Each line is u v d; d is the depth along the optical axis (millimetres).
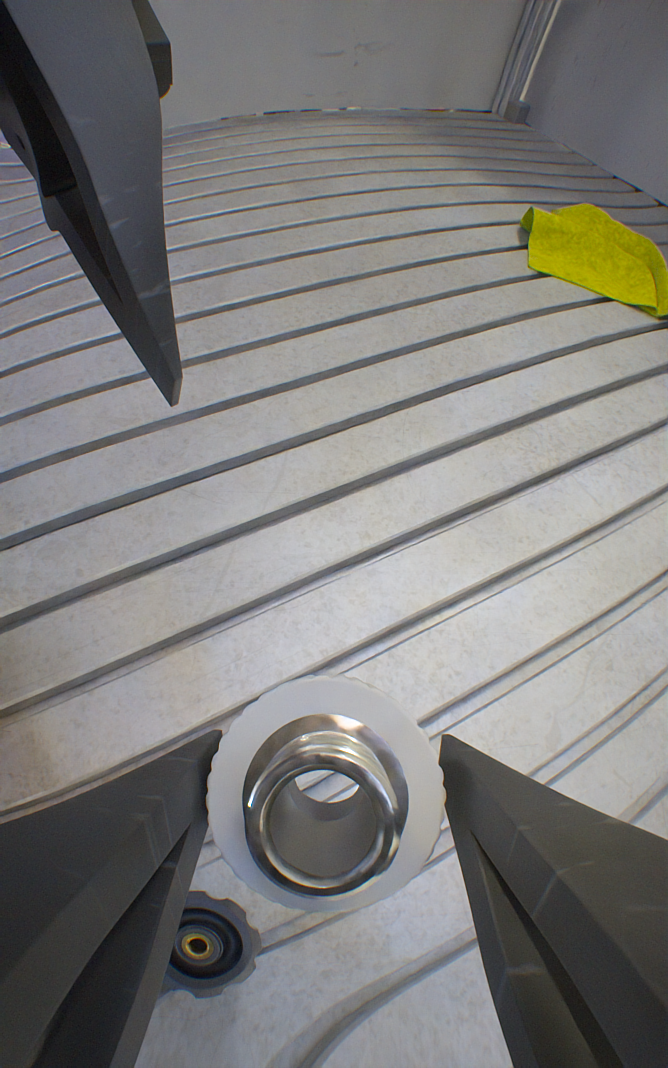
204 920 191
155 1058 173
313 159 559
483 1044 183
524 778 78
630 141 674
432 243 475
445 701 259
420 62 695
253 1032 177
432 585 291
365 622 276
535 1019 58
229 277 416
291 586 289
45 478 302
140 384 347
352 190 519
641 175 680
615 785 244
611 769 248
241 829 86
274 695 90
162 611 268
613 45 683
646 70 655
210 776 88
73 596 277
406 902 211
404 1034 181
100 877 52
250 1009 181
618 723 273
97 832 61
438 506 320
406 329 403
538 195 585
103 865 54
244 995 183
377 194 519
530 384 385
